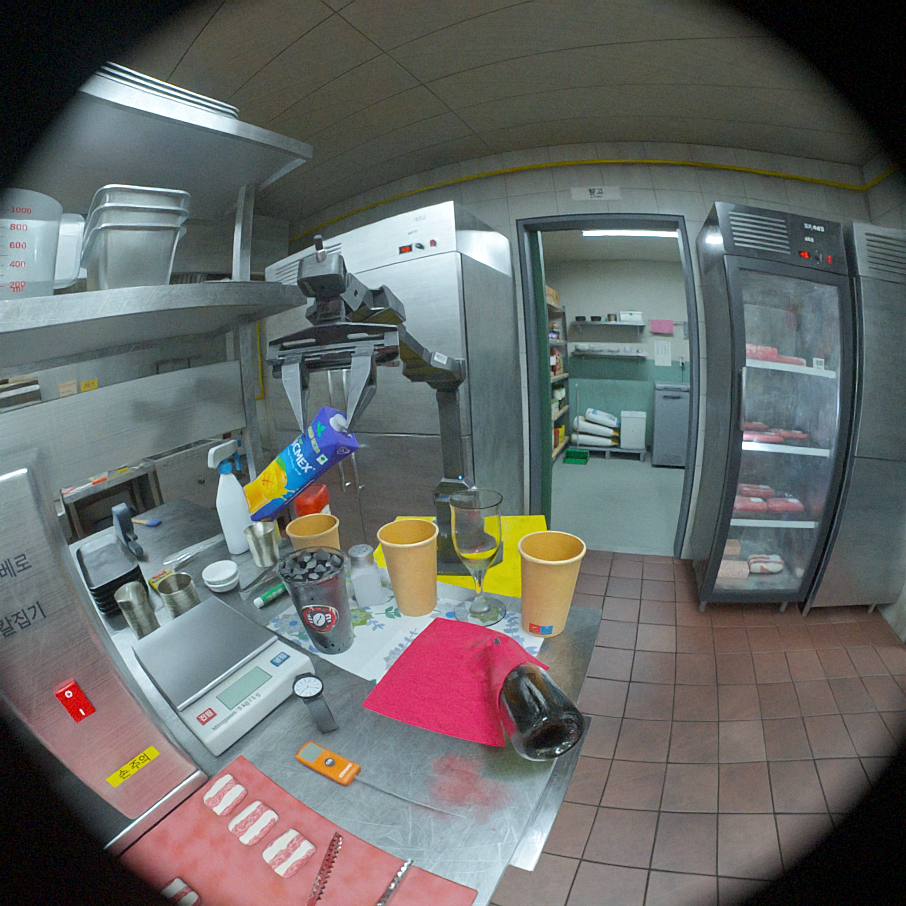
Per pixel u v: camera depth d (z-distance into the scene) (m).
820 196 0.999
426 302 1.489
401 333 0.564
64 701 0.108
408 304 1.526
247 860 0.137
